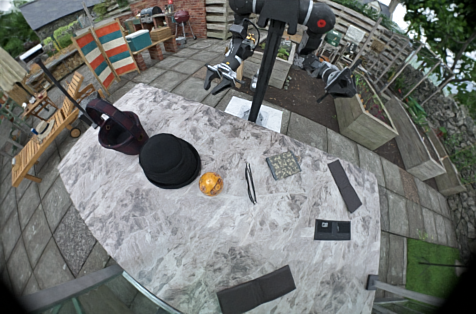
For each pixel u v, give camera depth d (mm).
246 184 410
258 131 544
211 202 369
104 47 1394
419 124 1152
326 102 1896
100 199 313
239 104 992
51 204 612
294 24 329
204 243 293
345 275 202
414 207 747
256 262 265
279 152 489
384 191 968
